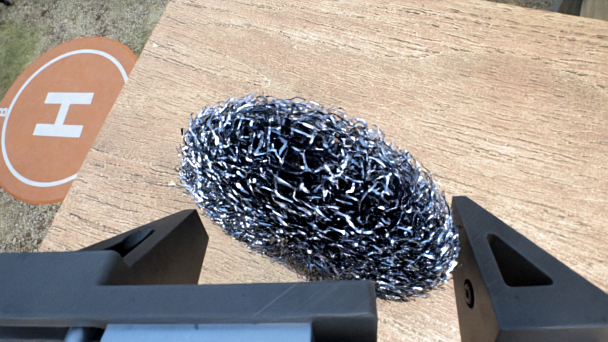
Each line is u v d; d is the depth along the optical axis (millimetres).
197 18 393
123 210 339
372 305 67
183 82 370
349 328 69
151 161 349
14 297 76
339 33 352
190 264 120
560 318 85
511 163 285
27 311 73
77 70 1610
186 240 119
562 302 87
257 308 68
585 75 294
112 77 1556
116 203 343
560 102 292
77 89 1575
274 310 68
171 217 121
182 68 376
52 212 1413
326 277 124
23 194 1462
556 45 307
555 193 272
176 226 112
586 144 278
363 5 357
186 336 68
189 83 369
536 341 88
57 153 1490
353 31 350
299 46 356
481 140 295
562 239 262
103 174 356
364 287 69
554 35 310
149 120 364
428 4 343
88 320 71
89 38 1656
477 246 103
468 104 306
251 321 68
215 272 304
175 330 69
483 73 312
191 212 124
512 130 293
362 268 96
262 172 88
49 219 1406
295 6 372
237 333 68
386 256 92
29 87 1639
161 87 374
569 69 298
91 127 1496
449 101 310
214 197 109
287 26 367
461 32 328
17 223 1430
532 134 288
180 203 330
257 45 366
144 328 70
